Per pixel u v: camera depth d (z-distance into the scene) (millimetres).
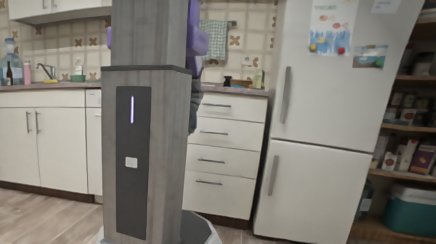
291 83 1351
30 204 2140
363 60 1193
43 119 1996
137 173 963
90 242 1645
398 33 1114
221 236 1773
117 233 1099
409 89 1615
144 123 888
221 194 1767
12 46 2317
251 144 1598
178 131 931
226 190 1748
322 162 1435
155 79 823
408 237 1635
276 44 1570
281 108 1386
